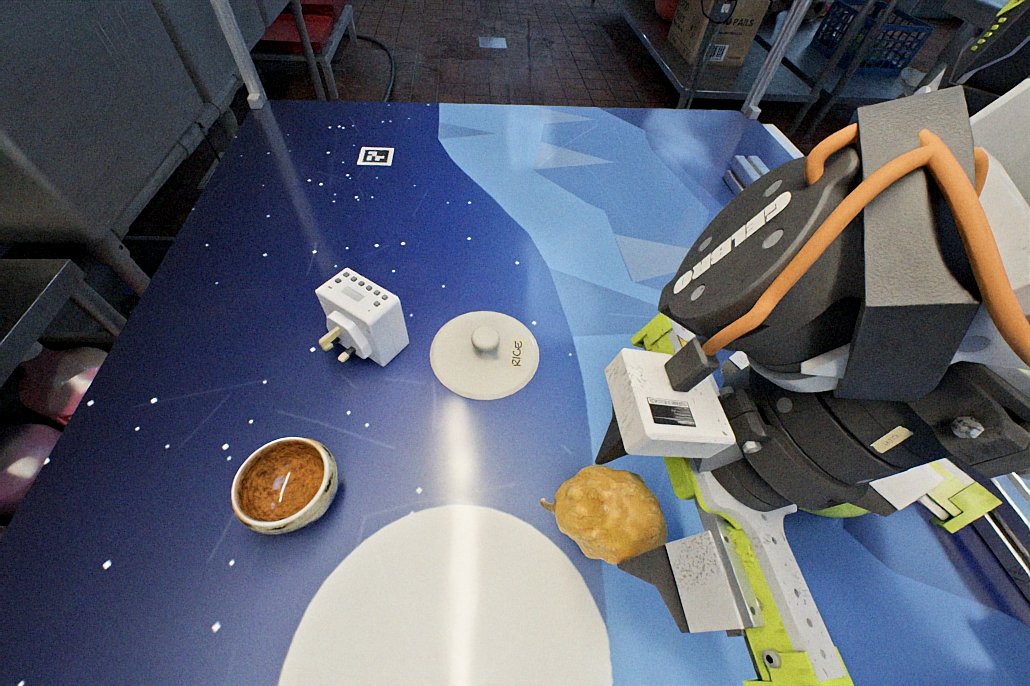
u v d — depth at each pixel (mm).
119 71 834
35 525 313
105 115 799
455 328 447
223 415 376
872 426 137
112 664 268
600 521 254
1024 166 118
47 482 332
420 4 3414
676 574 195
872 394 120
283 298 463
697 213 616
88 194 759
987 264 83
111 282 1373
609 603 308
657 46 2468
